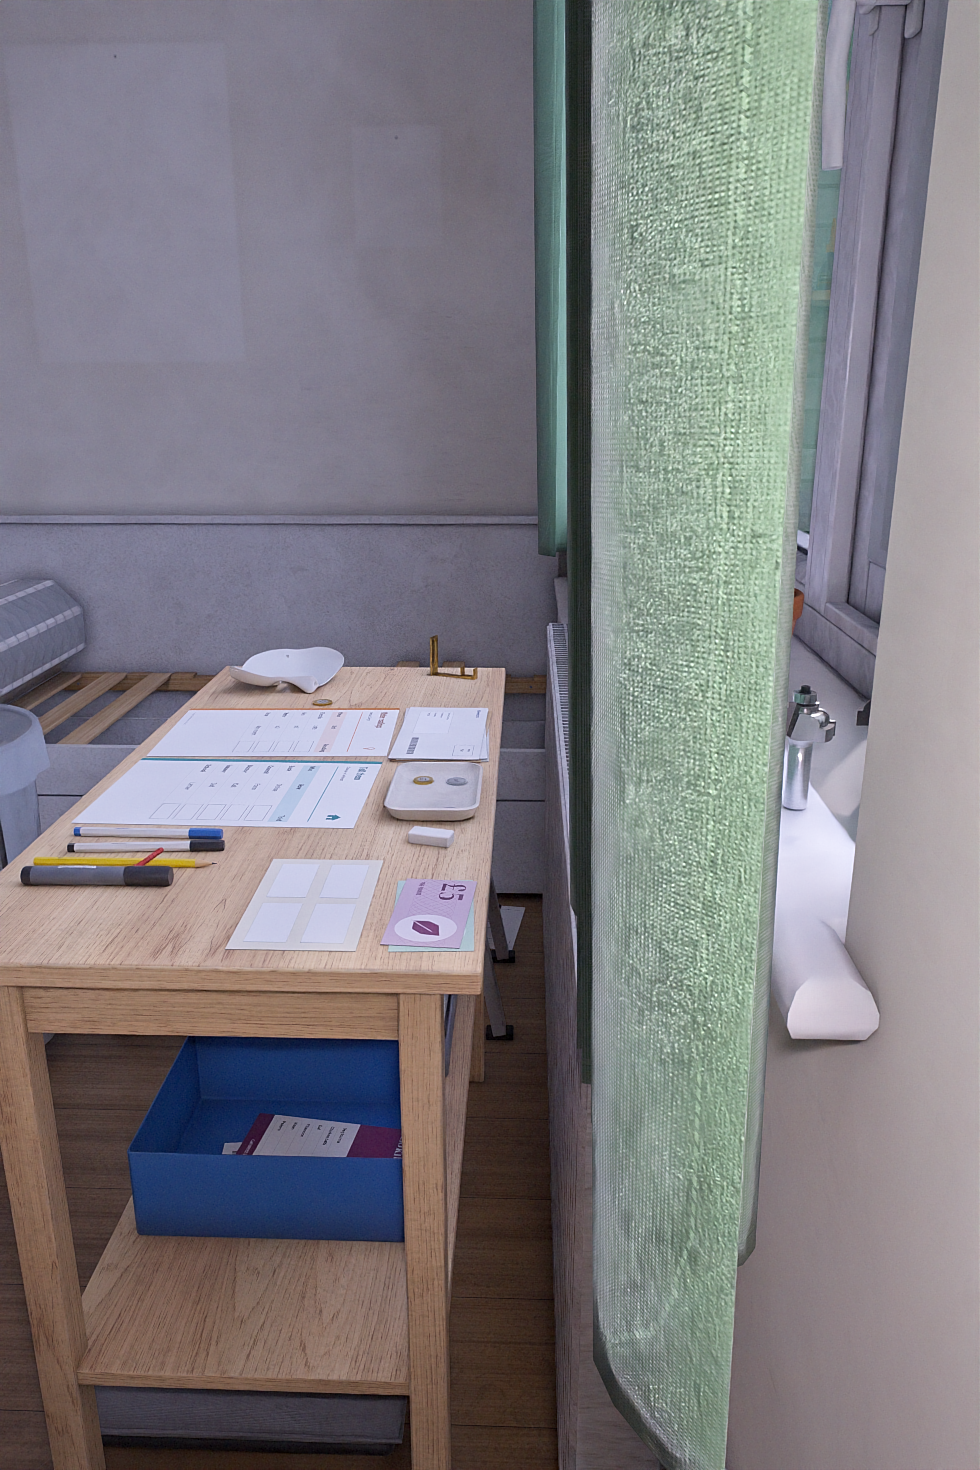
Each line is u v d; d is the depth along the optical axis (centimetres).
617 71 24.1
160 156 295.1
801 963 43.6
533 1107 185.0
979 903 32.8
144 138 293.9
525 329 304.9
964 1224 33.6
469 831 110.3
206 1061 140.5
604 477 26.7
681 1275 28.7
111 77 289.7
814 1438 50.4
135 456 319.7
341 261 301.3
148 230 300.8
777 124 21.2
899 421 83.4
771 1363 59.1
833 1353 47.5
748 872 24.7
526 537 318.3
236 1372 102.7
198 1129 136.1
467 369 308.7
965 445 34.1
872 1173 42.5
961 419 34.4
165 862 101.9
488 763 130.5
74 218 300.6
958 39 35.0
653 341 24.4
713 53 21.9
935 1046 36.1
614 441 26.0
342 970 84.1
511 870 257.8
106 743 331.4
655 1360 30.2
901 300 81.3
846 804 60.1
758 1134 37.1
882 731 41.8
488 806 116.9
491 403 311.3
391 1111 139.4
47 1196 96.3
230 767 129.1
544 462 197.8
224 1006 90.5
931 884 36.6
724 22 21.6
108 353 311.2
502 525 317.6
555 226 186.5
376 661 331.5
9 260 304.6
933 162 37.0
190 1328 107.5
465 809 111.5
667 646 25.5
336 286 303.4
